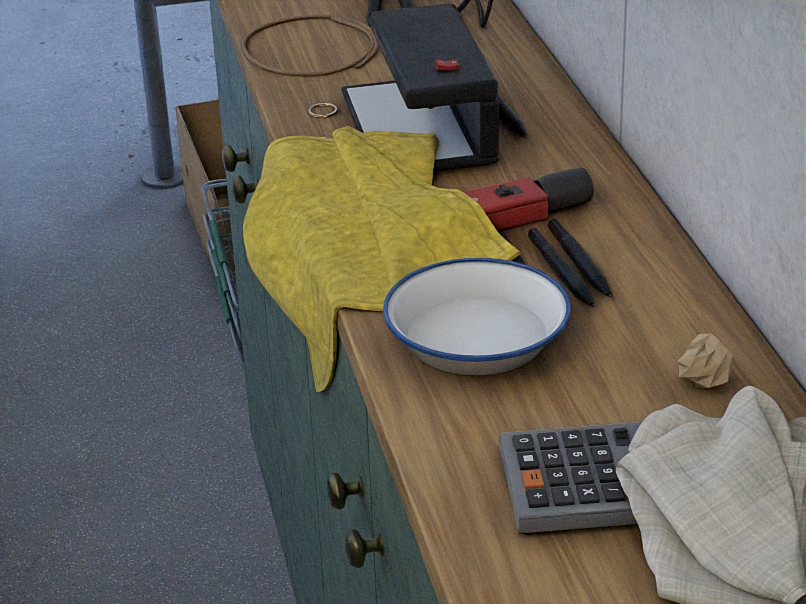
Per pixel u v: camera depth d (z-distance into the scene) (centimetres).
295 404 206.5
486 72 175.4
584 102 191.3
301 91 195.9
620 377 146.6
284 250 170.6
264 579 262.0
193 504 277.7
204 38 434.0
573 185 169.3
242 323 262.5
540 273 154.9
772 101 142.6
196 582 261.9
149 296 331.4
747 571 122.3
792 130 139.6
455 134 182.7
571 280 157.5
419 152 178.0
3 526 274.5
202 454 288.8
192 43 431.6
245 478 283.0
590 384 145.8
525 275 155.6
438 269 156.6
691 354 143.0
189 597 259.1
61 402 302.7
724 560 123.3
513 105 191.2
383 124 184.9
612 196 173.1
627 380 146.2
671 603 122.9
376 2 213.5
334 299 158.0
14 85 413.9
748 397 135.2
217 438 292.4
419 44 181.2
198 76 415.0
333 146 181.8
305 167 177.5
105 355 314.8
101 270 340.2
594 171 177.7
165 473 284.8
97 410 300.4
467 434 140.5
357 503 165.7
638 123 176.6
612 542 128.6
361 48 205.4
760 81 144.5
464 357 144.0
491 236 163.7
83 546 269.8
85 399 303.3
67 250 347.1
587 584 124.8
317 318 165.0
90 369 311.1
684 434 131.4
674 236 166.1
